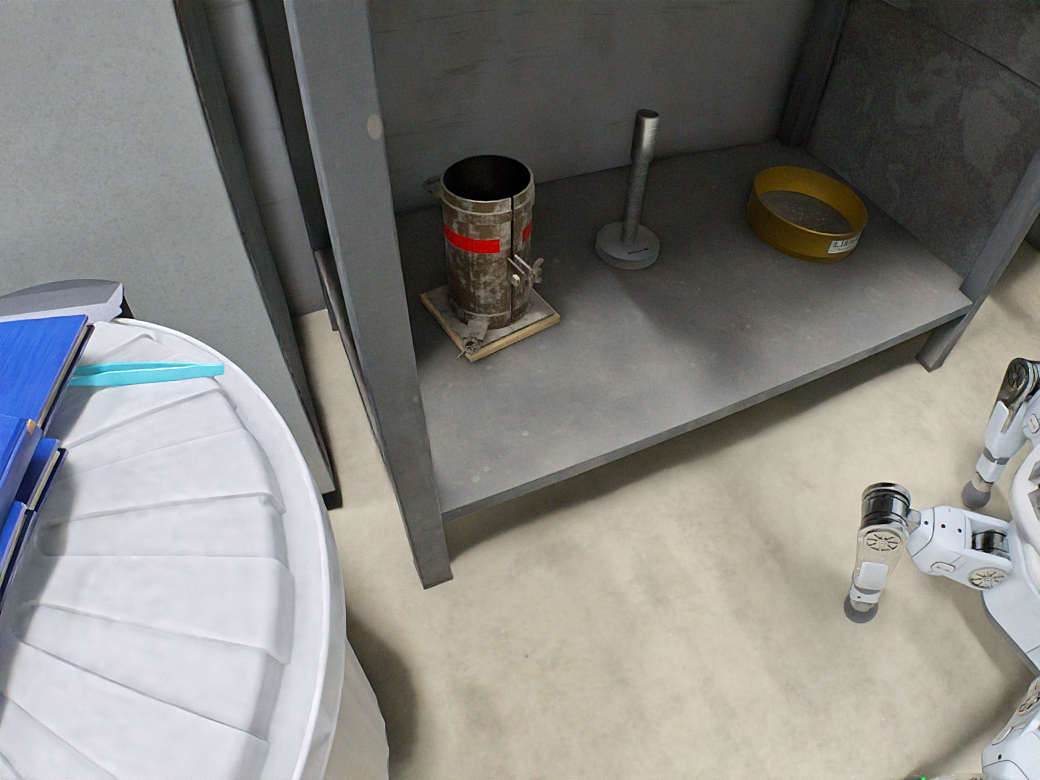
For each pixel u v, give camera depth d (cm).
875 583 66.5
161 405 32.0
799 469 94.0
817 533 86.8
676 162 117.2
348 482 91.1
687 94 112.0
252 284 55.2
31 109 35.8
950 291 95.9
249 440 32.3
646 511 89.2
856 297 93.6
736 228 103.8
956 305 93.6
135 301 50.7
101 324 37.4
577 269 95.3
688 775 65.8
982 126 90.8
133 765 20.3
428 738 68.4
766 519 88.4
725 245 100.5
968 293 94.7
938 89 96.2
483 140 102.8
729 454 95.7
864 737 67.6
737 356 84.5
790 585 81.6
